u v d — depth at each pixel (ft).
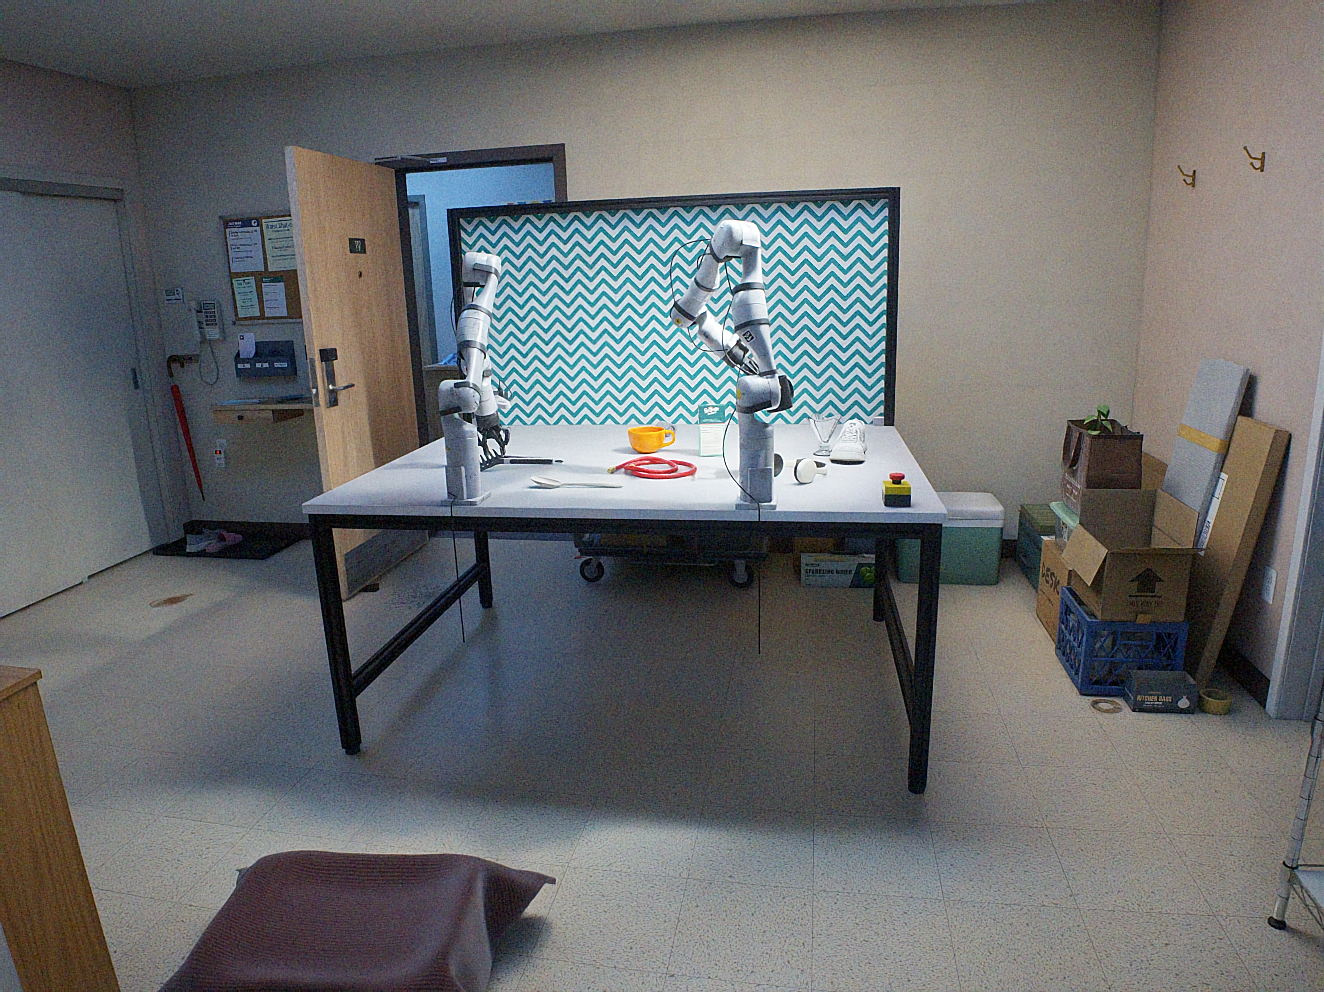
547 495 7.989
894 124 12.602
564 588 13.221
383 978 4.845
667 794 7.829
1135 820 7.105
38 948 4.675
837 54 12.507
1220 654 9.855
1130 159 12.103
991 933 5.956
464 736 8.953
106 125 14.227
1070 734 8.522
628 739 8.805
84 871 5.034
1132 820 7.108
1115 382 12.898
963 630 11.148
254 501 16.285
